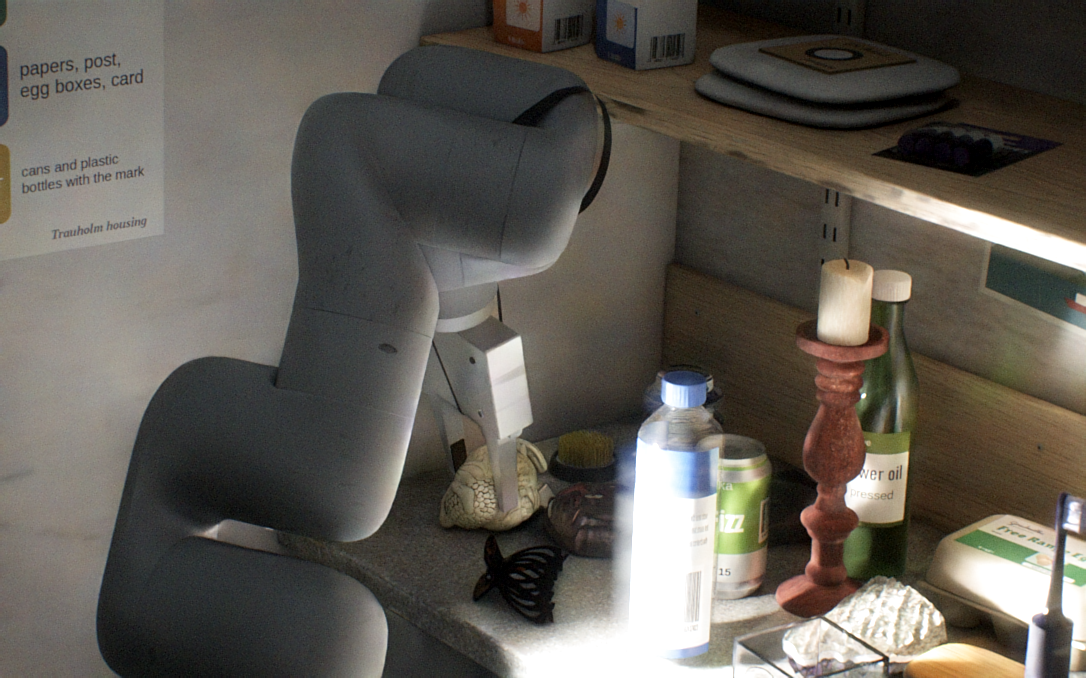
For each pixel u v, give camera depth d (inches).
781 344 89.68
